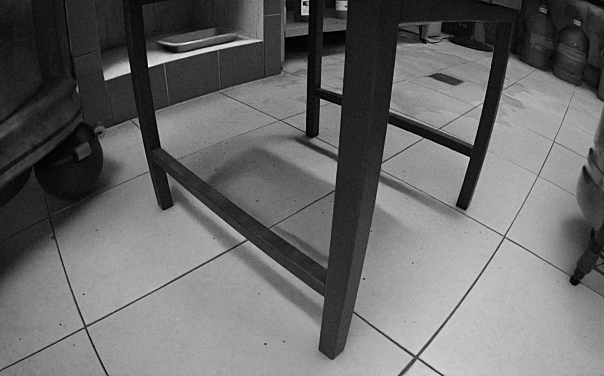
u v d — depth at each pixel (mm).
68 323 400
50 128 465
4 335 349
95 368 350
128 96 948
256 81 1260
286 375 376
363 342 416
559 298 442
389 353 400
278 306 465
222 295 477
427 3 212
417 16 209
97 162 621
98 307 434
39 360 335
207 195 456
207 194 458
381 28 184
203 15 1447
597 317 392
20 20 376
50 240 539
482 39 2438
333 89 1195
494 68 489
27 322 382
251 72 1239
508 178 746
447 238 579
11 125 387
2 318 373
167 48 1136
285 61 1508
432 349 400
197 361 384
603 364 316
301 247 563
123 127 943
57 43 716
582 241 550
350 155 240
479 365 370
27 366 321
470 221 616
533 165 807
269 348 408
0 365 304
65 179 559
